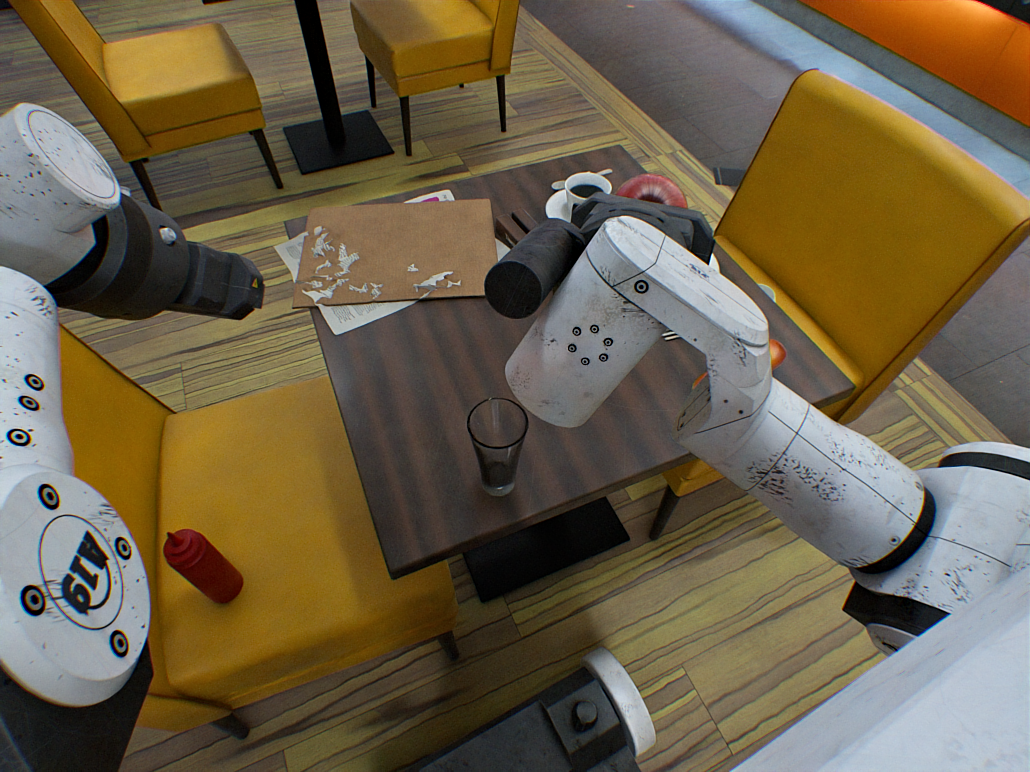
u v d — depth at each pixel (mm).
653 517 1524
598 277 314
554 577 1423
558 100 2870
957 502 323
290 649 889
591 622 1360
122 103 1892
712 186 2444
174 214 2269
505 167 2501
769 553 1469
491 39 2320
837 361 1252
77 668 163
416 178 2441
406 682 1274
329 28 3356
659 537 1491
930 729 59
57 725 155
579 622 1359
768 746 149
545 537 1473
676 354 886
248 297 499
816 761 68
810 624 1363
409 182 2422
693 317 303
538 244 348
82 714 165
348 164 2497
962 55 2725
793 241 1348
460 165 2505
